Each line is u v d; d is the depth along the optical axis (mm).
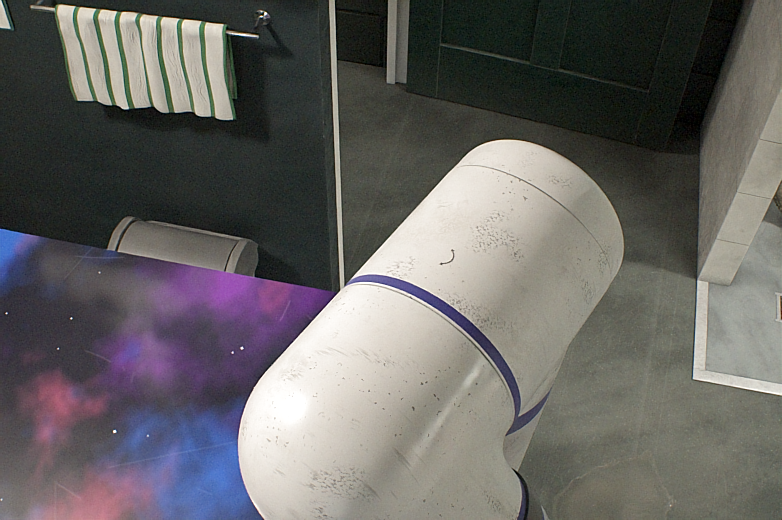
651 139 2975
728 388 2480
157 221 2292
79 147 2186
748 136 2342
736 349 2553
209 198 2229
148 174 2208
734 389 2478
